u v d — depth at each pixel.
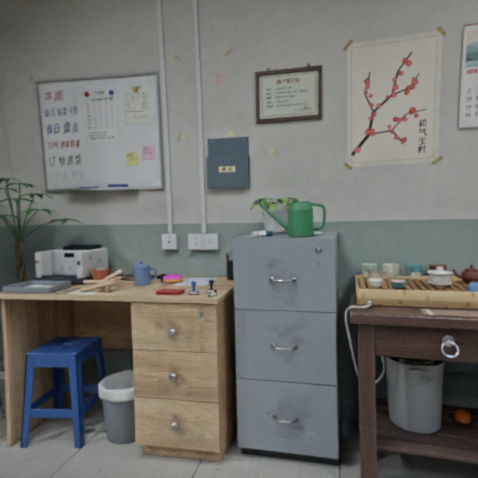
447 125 2.025
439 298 1.664
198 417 1.859
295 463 1.889
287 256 1.797
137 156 2.382
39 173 2.546
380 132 2.092
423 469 1.850
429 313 1.583
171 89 2.317
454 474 1.822
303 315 1.803
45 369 2.324
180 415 1.878
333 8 2.095
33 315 2.233
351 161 2.134
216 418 1.840
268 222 2.052
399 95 2.059
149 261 2.437
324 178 2.171
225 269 2.336
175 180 2.357
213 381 1.829
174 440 1.895
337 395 1.820
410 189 2.084
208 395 1.840
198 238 2.319
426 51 2.019
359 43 2.081
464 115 1.996
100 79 2.392
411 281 1.936
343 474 1.813
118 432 2.067
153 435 1.916
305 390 1.830
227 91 2.247
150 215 2.410
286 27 2.152
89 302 2.500
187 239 2.372
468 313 1.581
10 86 2.536
